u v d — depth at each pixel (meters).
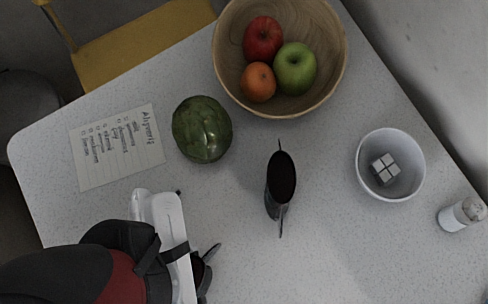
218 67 0.702
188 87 0.757
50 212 0.696
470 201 0.606
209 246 0.676
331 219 0.686
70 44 1.052
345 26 0.788
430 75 0.699
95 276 0.323
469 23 0.578
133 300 0.360
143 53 1.079
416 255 0.669
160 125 0.737
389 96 0.746
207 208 0.694
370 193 0.654
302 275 0.662
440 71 0.673
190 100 0.649
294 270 0.664
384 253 0.670
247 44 0.705
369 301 0.650
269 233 0.681
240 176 0.709
